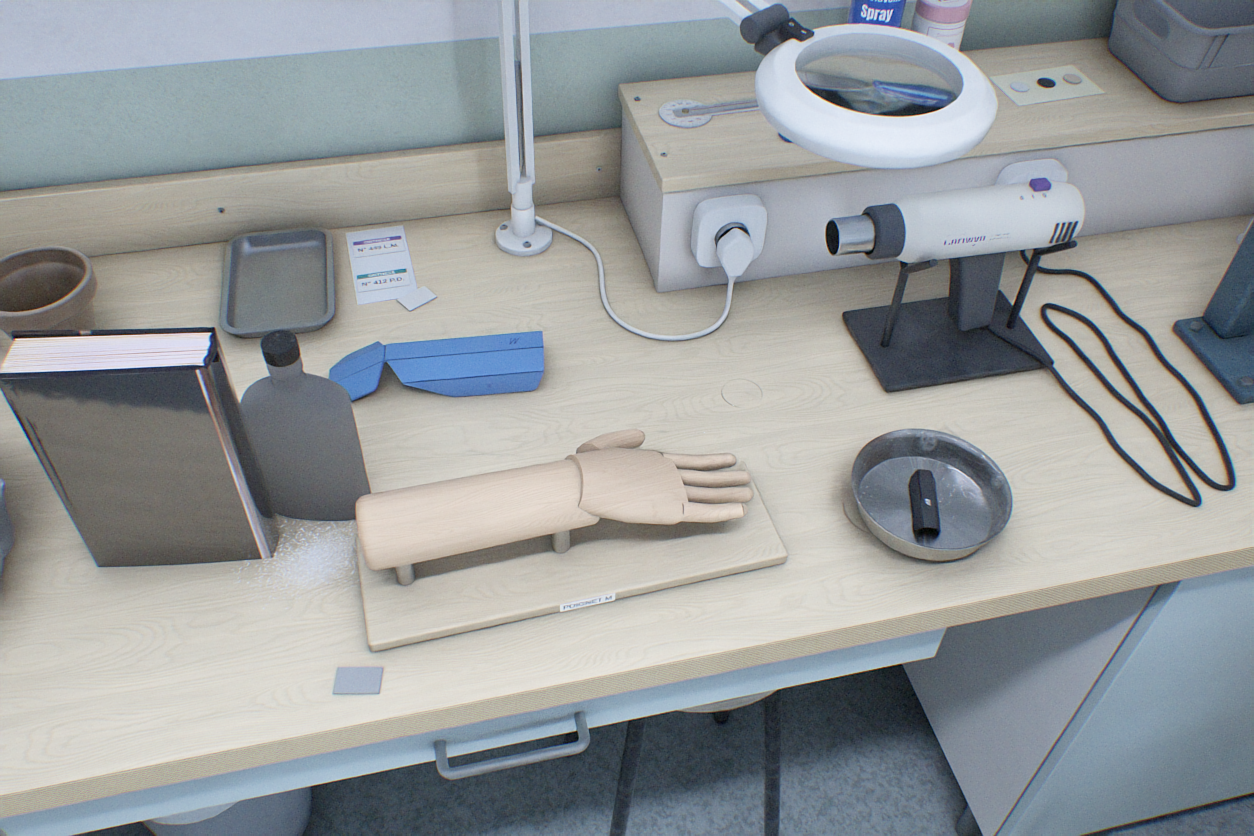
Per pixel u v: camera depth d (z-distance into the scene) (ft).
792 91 2.643
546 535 3.281
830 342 4.005
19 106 3.808
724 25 4.233
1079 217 3.597
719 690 3.383
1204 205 4.550
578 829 5.584
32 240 4.108
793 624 3.150
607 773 5.800
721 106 4.117
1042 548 3.370
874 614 3.182
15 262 3.719
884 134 2.539
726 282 4.216
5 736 2.837
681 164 3.848
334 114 4.110
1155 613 3.770
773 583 3.248
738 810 5.680
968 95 2.656
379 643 3.011
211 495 3.024
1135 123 4.136
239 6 3.745
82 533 3.095
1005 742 4.955
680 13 4.154
